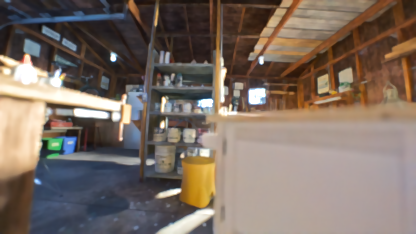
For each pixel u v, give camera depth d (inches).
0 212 10.93
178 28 112.91
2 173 11.12
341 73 107.32
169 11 99.59
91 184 53.77
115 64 156.33
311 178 10.21
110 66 159.73
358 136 8.45
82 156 95.28
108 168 74.36
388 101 74.37
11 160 11.71
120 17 63.73
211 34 89.18
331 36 89.76
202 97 89.55
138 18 75.28
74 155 96.44
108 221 33.89
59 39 103.28
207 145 19.08
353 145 8.58
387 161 7.53
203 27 111.52
